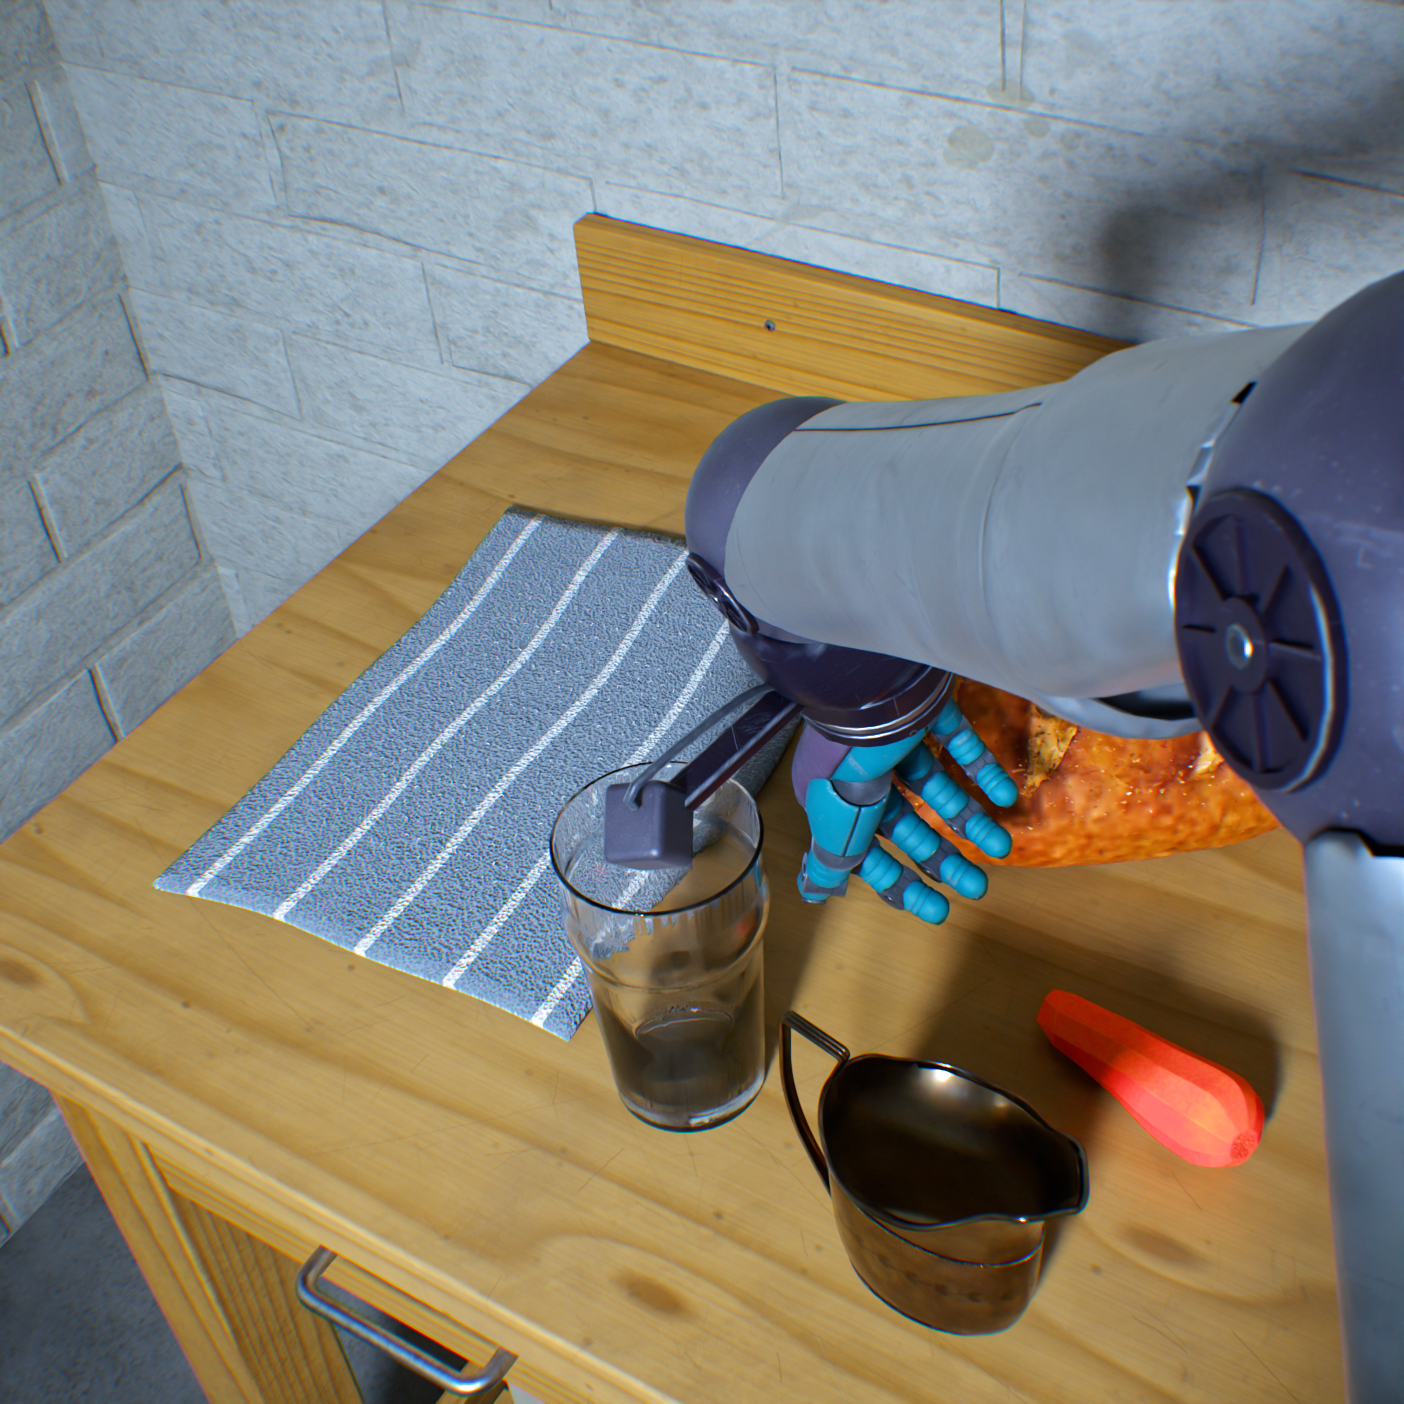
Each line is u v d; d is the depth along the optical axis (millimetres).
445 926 952
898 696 652
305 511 1707
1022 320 1157
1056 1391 752
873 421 497
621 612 1121
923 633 442
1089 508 329
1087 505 330
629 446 1252
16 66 1475
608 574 1147
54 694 1724
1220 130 1020
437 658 1103
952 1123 764
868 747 683
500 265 1382
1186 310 1104
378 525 1211
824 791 730
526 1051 898
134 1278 1849
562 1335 789
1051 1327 773
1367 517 245
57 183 1544
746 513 554
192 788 1048
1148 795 912
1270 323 1080
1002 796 806
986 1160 764
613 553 1161
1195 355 330
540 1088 882
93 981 951
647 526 1187
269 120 1421
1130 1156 829
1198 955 906
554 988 918
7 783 1703
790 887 959
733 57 1167
